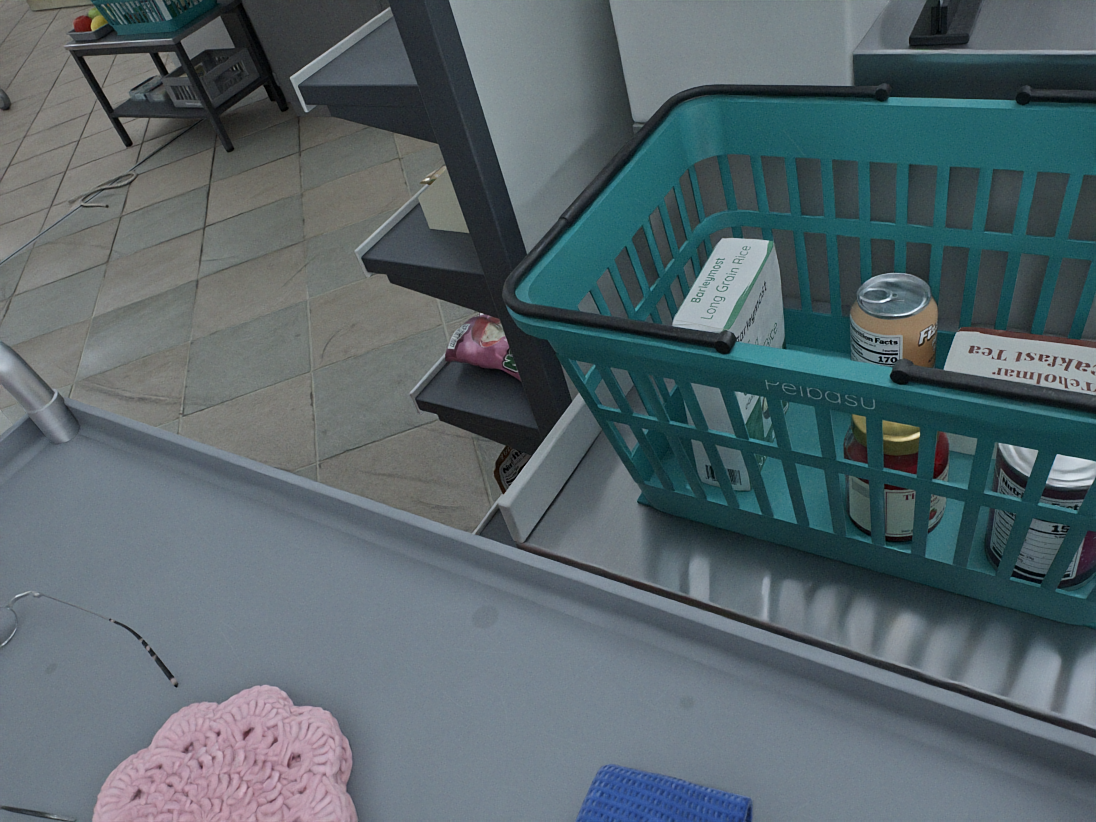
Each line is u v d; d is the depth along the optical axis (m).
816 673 0.348
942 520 0.678
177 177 3.273
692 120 0.770
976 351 0.686
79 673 0.461
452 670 0.406
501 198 0.846
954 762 0.323
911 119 0.683
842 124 0.714
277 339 2.298
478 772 0.368
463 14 0.760
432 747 0.381
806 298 0.824
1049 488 0.550
